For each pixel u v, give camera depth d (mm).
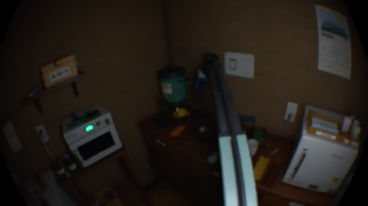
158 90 1350
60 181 578
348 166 225
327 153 344
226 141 465
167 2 1126
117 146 860
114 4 870
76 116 773
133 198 1041
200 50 1103
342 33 343
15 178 324
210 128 913
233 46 911
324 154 357
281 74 751
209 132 913
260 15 703
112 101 1055
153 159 1399
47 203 387
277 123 864
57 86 594
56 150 753
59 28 639
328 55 484
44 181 546
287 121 806
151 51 1209
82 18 738
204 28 1004
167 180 1419
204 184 917
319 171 377
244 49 867
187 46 1173
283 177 539
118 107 1100
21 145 502
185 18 1077
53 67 567
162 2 1153
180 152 950
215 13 897
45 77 541
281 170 618
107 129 794
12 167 342
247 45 842
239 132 478
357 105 355
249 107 986
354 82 360
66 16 647
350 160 221
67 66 627
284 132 840
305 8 483
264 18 695
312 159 405
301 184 458
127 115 1172
